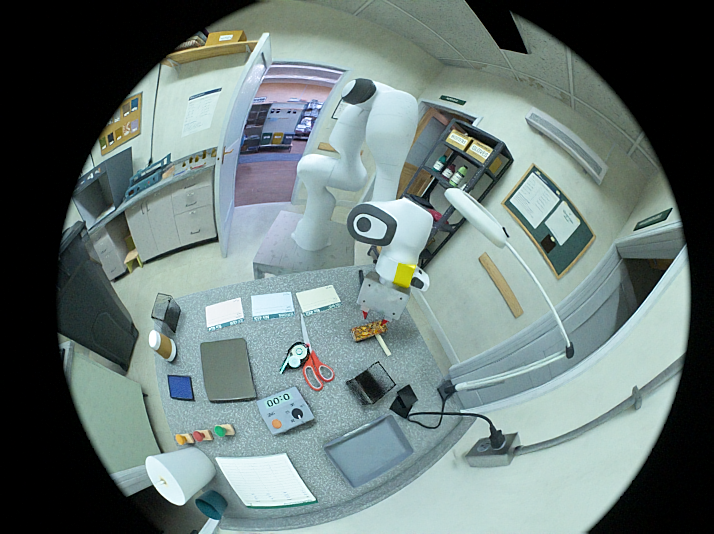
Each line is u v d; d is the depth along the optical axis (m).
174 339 0.250
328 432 0.345
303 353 0.419
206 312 0.349
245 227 1.580
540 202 0.746
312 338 0.470
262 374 0.358
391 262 0.385
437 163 1.181
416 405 0.475
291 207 2.062
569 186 0.442
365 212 0.338
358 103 0.237
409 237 0.349
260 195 1.966
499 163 0.838
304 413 0.314
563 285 0.746
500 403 0.432
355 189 0.554
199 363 0.275
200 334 0.313
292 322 0.468
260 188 2.057
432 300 1.867
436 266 1.749
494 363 1.206
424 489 0.221
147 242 0.511
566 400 0.166
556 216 0.664
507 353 1.138
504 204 1.022
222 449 0.182
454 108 0.899
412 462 0.356
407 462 0.353
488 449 0.218
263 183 2.157
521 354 0.996
